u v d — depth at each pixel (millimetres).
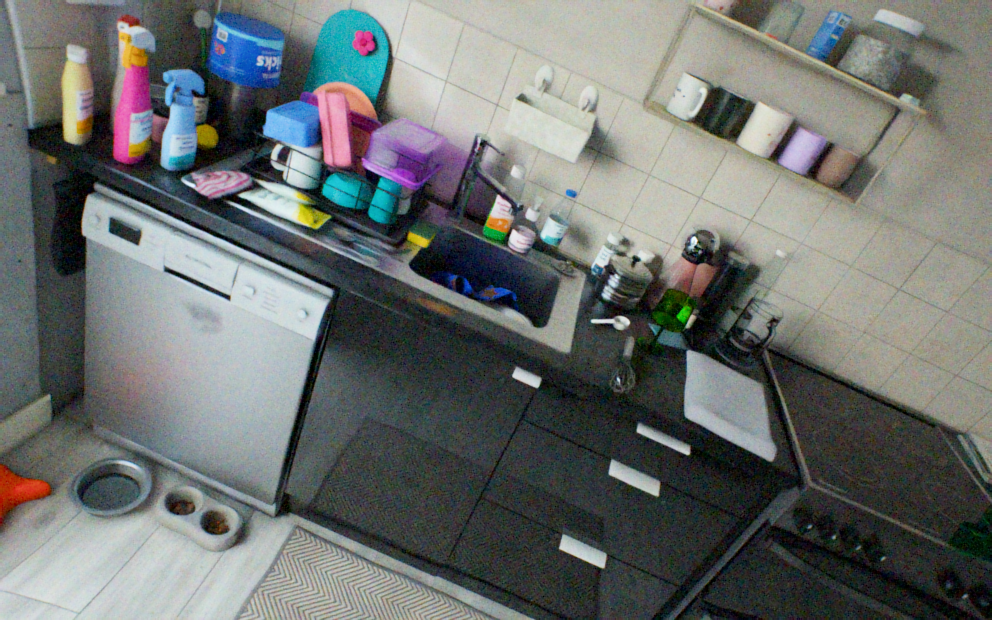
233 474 1682
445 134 1751
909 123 1516
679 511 1474
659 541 1531
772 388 1639
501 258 1738
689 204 1708
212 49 1494
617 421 1389
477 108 1700
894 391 1845
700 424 1347
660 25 1527
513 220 1830
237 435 1607
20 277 1453
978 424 1841
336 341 1433
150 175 1346
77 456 1726
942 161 1540
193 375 1539
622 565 1595
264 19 1701
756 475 1354
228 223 1319
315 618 1611
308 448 1615
